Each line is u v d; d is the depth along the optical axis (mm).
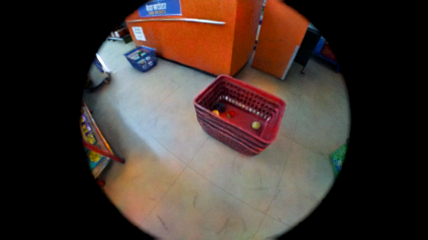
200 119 687
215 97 768
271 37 1016
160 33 1139
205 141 845
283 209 570
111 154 615
